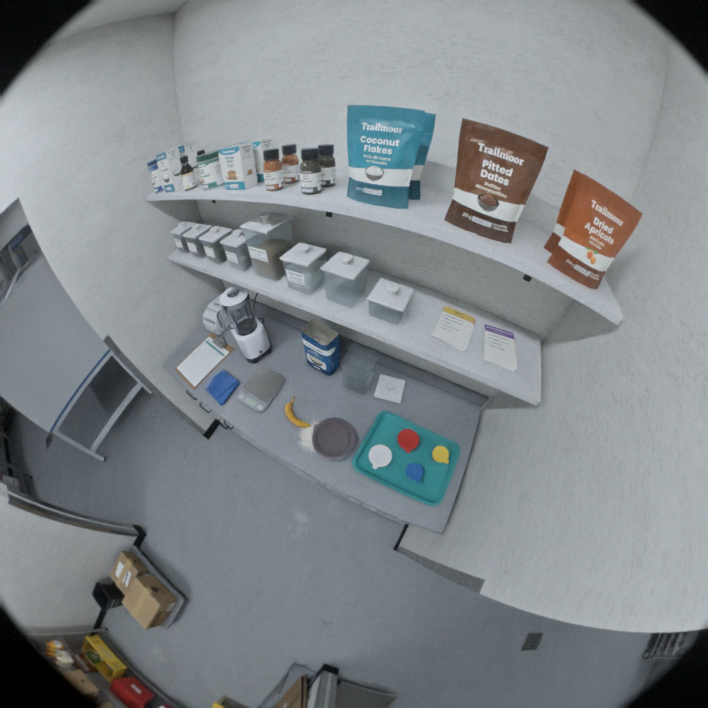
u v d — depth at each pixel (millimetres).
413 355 1133
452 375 1106
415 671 736
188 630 747
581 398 424
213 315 1270
